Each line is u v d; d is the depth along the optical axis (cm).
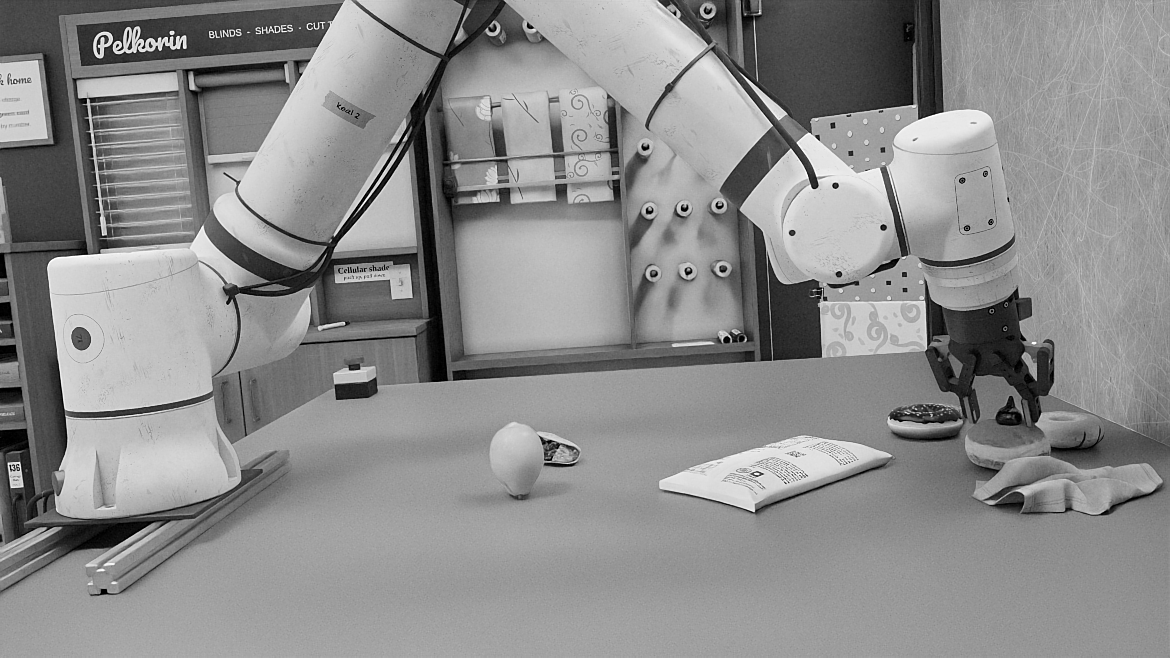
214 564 99.2
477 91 323.9
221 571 96.9
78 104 319.6
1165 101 113.1
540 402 176.5
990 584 79.8
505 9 320.9
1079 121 135.3
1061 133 141.3
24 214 335.1
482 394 189.6
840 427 139.5
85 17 314.7
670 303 328.8
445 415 170.7
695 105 91.4
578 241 327.8
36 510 306.7
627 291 328.9
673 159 324.0
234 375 301.4
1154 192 116.9
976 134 97.2
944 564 84.8
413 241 328.3
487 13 321.2
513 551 96.5
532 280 329.6
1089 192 133.8
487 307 331.1
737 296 327.8
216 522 113.8
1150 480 101.1
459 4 114.7
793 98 322.4
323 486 127.5
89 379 106.2
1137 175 120.6
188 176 318.8
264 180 119.0
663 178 324.7
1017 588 78.6
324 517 113.2
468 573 91.2
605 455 133.1
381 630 79.5
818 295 274.4
